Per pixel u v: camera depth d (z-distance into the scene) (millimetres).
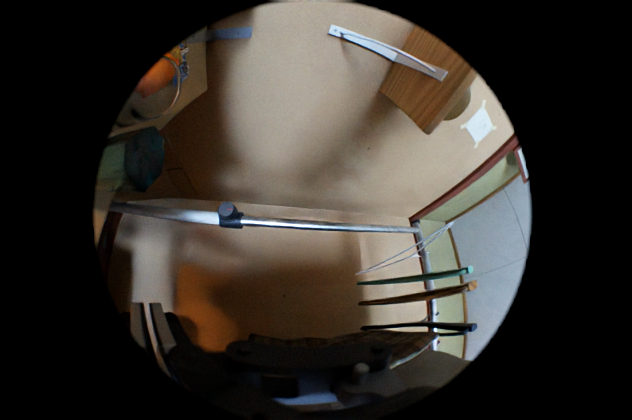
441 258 809
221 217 255
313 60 187
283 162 441
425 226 901
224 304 425
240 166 437
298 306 496
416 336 181
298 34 135
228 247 529
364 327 416
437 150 374
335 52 170
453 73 75
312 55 177
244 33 114
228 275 480
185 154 347
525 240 292
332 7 81
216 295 431
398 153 408
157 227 453
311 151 409
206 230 530
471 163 395
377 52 159
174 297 364
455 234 922
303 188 567
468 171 442
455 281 752
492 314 392
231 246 534
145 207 228
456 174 472
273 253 570
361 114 300
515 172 351
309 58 183
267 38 135
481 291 566
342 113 301
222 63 160
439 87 105
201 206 568
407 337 202
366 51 161
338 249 650
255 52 158
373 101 266
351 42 148
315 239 645
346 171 490
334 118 314
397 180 533
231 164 423
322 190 585
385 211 775
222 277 469
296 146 389
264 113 289
